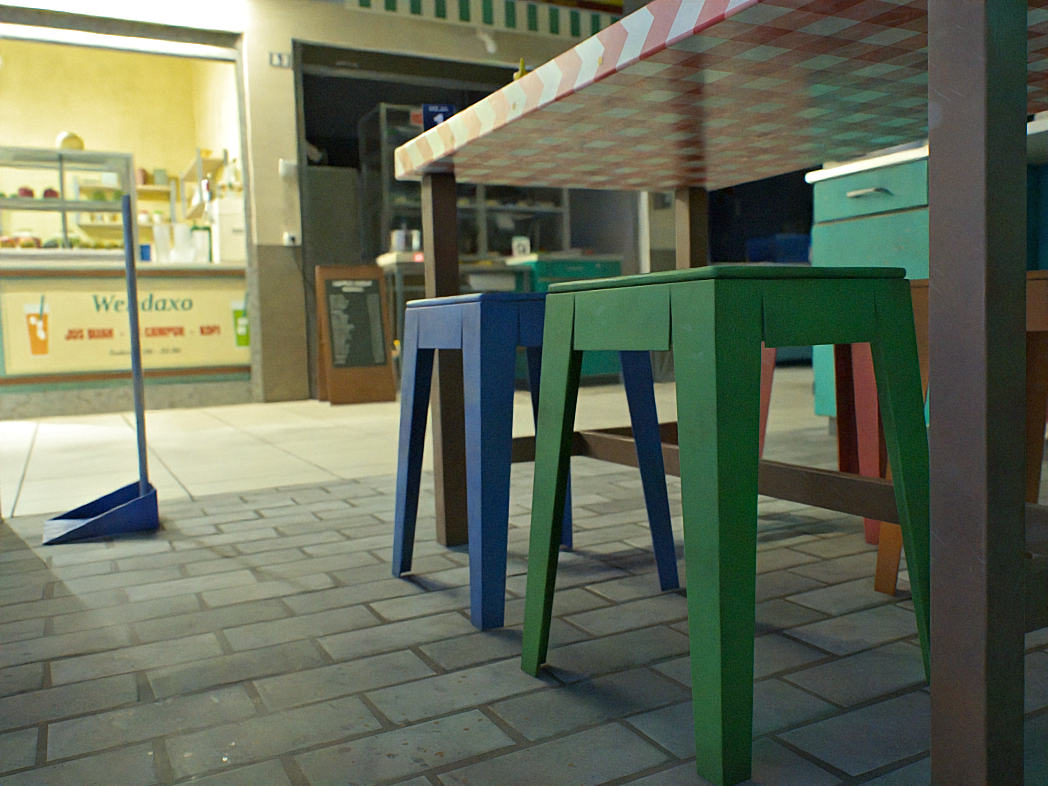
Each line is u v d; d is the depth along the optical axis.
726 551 0.769
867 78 1.061
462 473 1.647
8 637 1.227
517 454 1.713
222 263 5.254
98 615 1.311
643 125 1.271
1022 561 0.689
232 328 5.294
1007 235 0.663
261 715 0.948
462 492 1.648
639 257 6.554
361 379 5.028
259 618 1.271
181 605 1.344
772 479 1.296
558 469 0.981
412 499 1.469
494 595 1.189
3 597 1.420
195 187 7.453
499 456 1.199
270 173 5.237
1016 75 0.659
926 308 1.222
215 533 1.831
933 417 0.700
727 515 0.771
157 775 0.824
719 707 0.763
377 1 4.881
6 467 2.928
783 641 1.109
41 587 1.469
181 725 0.928
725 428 0.773
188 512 2.064
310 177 5.946
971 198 0.659
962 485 0.681
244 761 0.845
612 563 1.502
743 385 0.786
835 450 2.677
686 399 0.801
